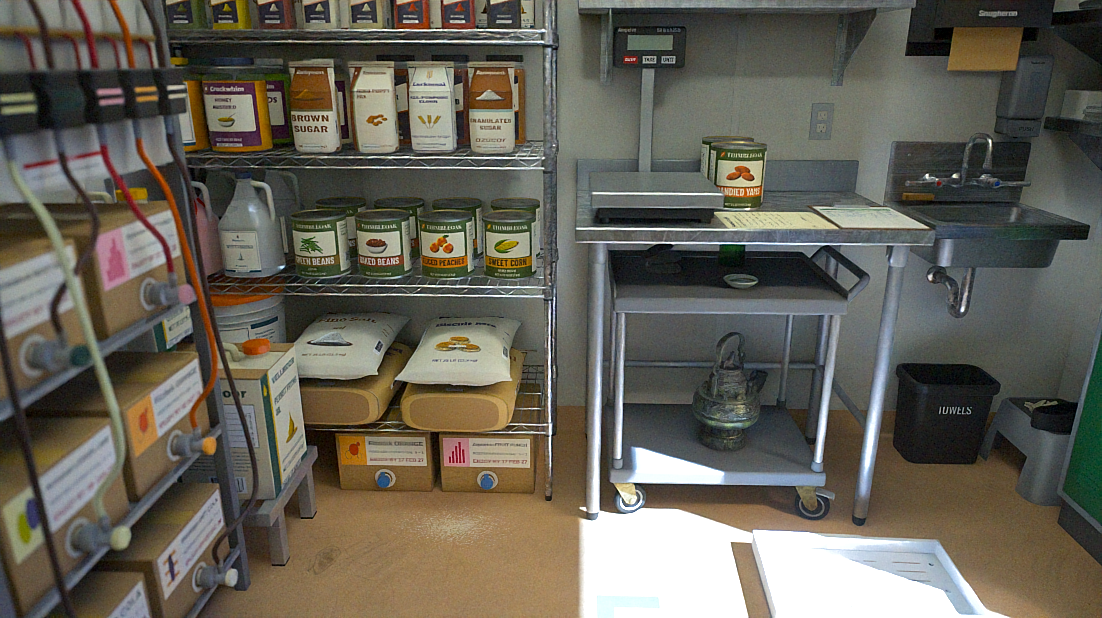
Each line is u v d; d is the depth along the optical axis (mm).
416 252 2385
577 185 2450
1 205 1560
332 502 2316
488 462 2331
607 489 2388
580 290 2600
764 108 2389
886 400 2694
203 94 2218
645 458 2233
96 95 1230
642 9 2096
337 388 2184
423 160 2475
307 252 2143
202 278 1603
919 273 2543
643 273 2232
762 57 2340
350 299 2636
